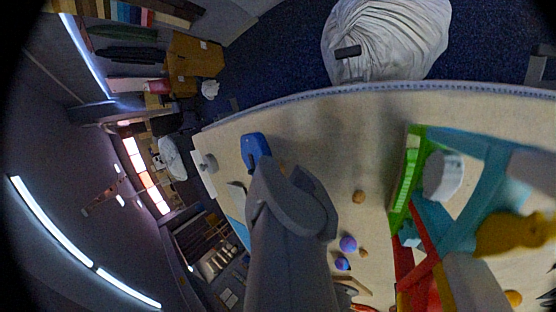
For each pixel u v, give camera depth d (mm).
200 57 858
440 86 91
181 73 909
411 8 94
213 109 1564
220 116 357
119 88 936
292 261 59
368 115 121
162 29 622
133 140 2897
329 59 347
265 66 929
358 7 133
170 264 2058
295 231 76
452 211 96
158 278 1262
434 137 54
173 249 2542
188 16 441
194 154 394
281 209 79
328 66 437
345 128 141
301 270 54
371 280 235
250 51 920
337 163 165
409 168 102
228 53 1038
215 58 1003
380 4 112
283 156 208
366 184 154
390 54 195
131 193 2460
